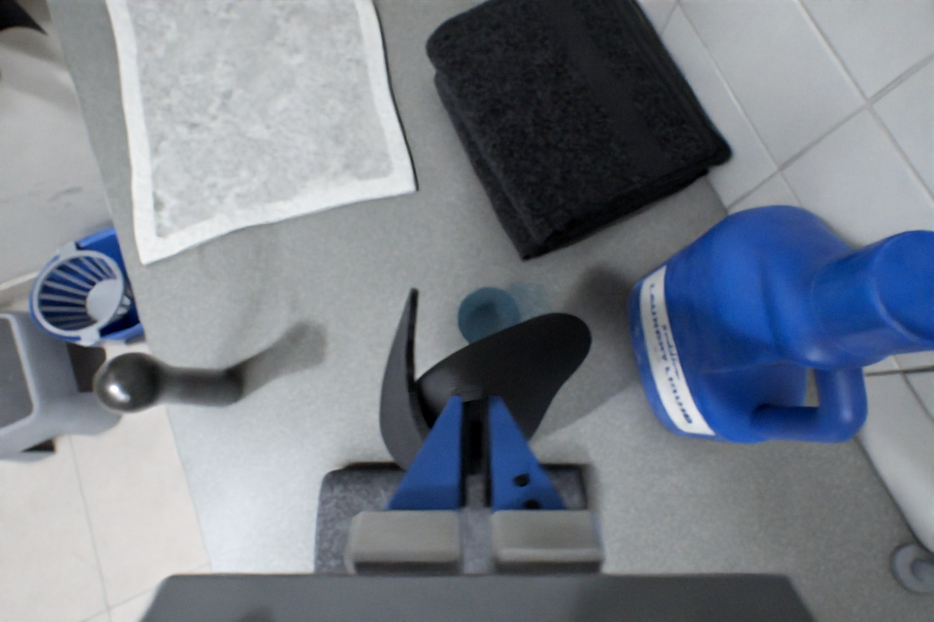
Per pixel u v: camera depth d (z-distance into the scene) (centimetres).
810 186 43.5
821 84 38.8
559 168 44.3
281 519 46.8
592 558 9.6
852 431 29.0
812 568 46.5
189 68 56.7
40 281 116.3
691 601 8.4
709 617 8.1
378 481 43.9
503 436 13.3
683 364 39.3
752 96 45.7
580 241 53.2
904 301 22.6
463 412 14.4
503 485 11.6
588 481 47.9
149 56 56.9
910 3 31.4
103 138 55.2
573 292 52.0
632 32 47.4
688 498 47.7
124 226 53.0
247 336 50.6
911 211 36.2
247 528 46.6
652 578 8.7
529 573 9.0
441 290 51.9
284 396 49.3
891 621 45.7
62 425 120.9
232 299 51.4
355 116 55.5
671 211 54.1
